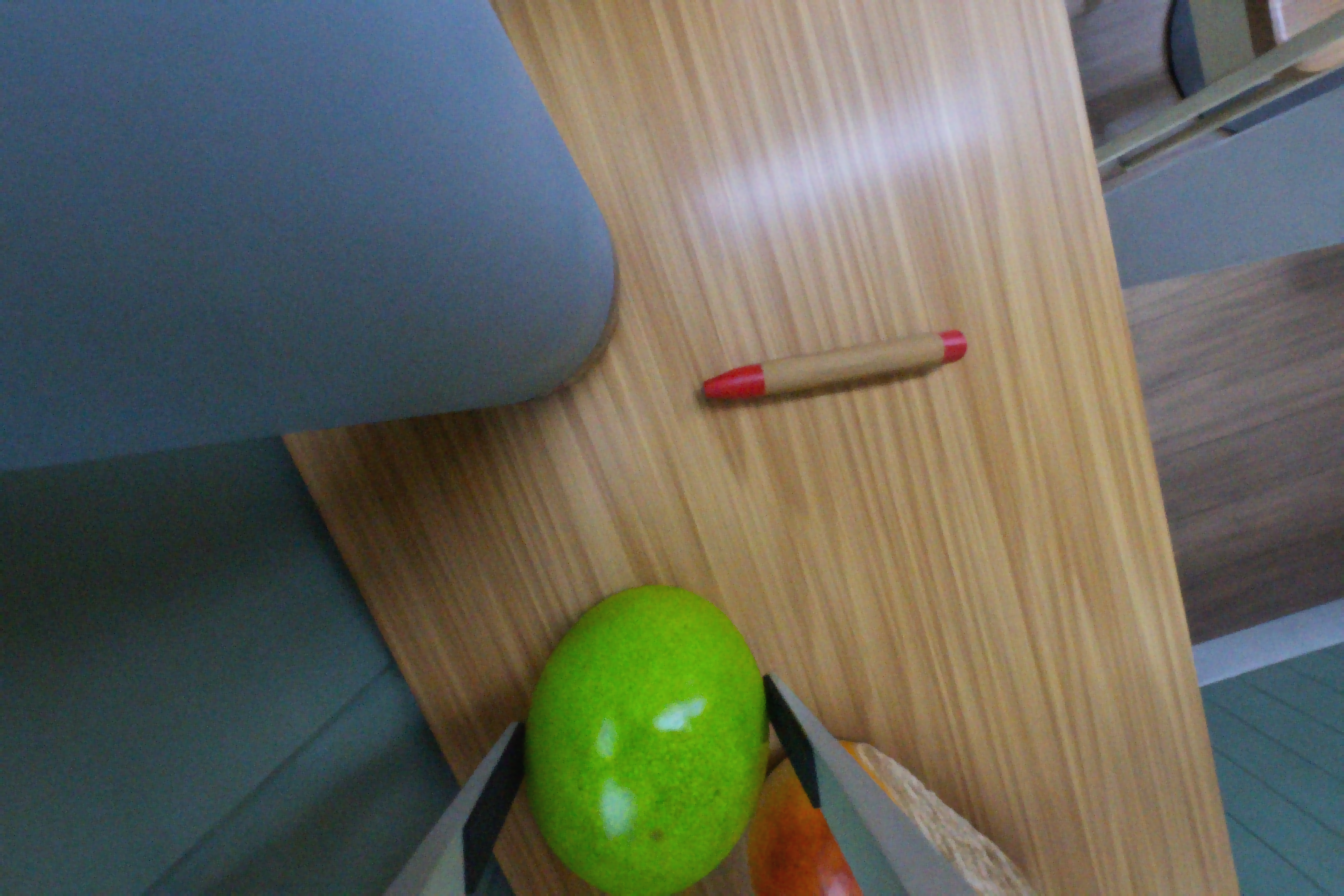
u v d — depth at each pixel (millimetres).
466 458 135
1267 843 686
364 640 148
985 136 122
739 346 131
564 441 135
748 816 90
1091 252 127
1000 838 158
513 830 156
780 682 108
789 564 142
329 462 135
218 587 113
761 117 121
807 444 135
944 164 123
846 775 74
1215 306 909
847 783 72
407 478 136
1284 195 273
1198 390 936
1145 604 145
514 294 57
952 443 136
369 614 153
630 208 125
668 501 138
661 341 130
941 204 125
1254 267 898
